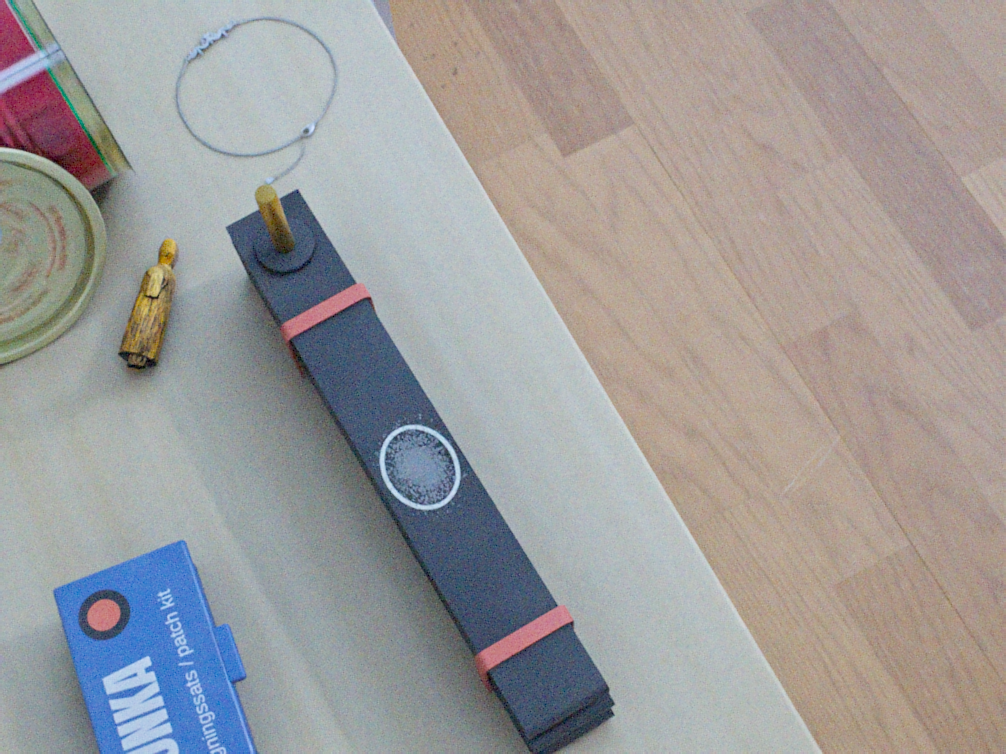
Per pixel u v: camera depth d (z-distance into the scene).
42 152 0.556
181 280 0.603
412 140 0.620
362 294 0.555
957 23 1.305
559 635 0.506
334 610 0.551
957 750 1.085
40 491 0.574
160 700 0.521
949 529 1.144
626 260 1.242
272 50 0.640
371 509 0.564
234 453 0.575
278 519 0.565
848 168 1.260
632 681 0.535
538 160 1.281
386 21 0.758
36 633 0.554
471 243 0.602
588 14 1.331
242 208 0.614
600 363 1.210
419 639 0.545
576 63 1.313
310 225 0.568
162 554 0.540
